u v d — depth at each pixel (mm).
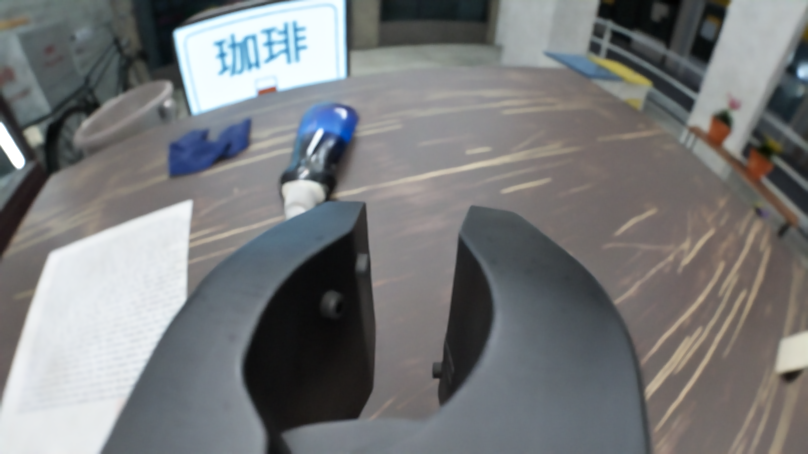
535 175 433
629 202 407
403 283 301
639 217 385
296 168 350
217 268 54
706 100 1284
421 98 589
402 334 264
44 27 546
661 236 360
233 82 692
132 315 241
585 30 1514
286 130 491
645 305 282
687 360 228
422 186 401
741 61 953
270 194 380
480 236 71
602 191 420
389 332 265
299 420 56
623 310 279
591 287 51
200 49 590
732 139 1182
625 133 580
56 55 648
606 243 346
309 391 64
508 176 426
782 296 270
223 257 308
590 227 365
